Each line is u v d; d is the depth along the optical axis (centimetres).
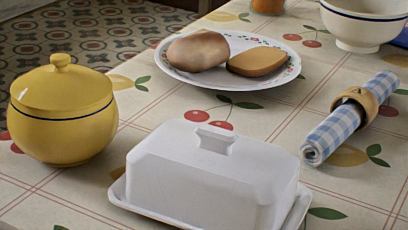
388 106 76.6
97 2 324.8
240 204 50.1
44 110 56.3
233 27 97.6
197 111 72.8
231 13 103.2
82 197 57.2
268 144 55.5
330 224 55.7
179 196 52.5
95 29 291.5
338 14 86.7
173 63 78.2
